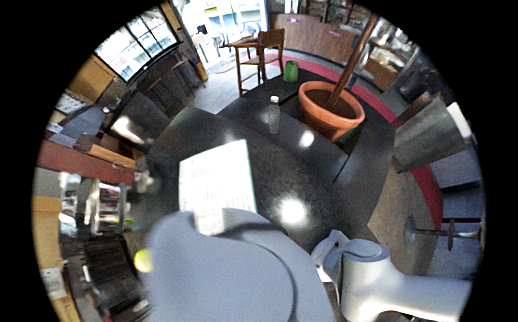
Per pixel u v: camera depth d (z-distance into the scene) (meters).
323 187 0.208
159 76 0.671
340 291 0.129
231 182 0.229
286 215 0.213
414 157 0.438
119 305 0.472
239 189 0.226
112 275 0.634
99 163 0.226
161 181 0.244
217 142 0.243
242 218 0.075
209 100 1.174
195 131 0.257
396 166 0.789
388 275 0.057
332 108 0.450
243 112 0.567
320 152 0.496
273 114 0.542
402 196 0.758
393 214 0.775
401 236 0.729
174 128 0.275
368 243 0.094
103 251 0.681
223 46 0.335
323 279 0.181
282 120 0.532
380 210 0.811
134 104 0.320
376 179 0.444
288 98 0.568
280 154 0.222
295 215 0.211
